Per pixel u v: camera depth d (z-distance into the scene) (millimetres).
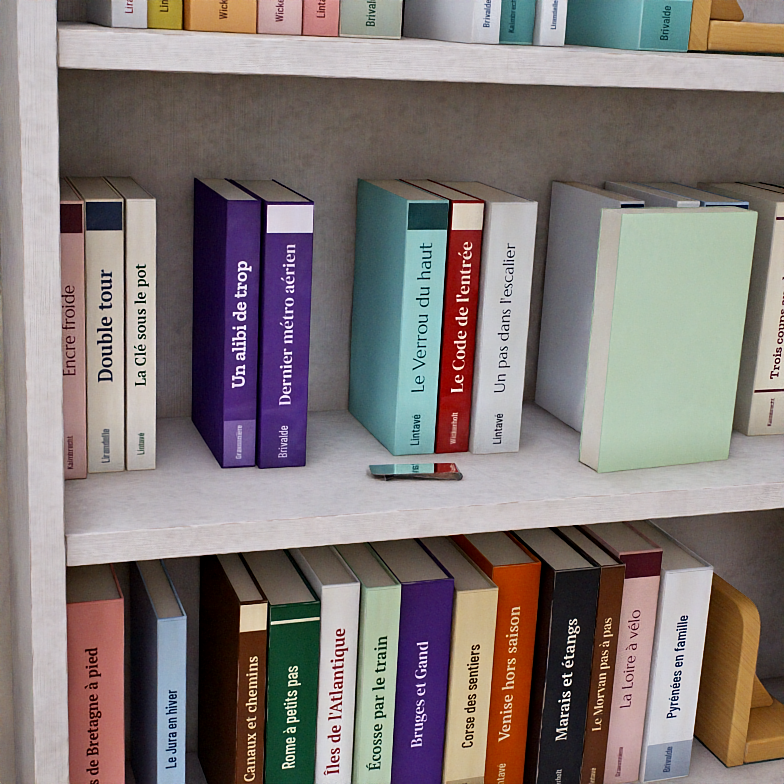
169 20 803
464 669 970
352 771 970
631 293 894
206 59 725
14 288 798
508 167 1031
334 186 991
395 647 941
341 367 1031
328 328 1019
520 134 1027
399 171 1004
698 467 946
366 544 999
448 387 934
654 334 911
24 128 700
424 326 916
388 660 942
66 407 844
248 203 850
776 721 1127
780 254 988
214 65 727
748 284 932
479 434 944
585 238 989
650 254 892
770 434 1030
